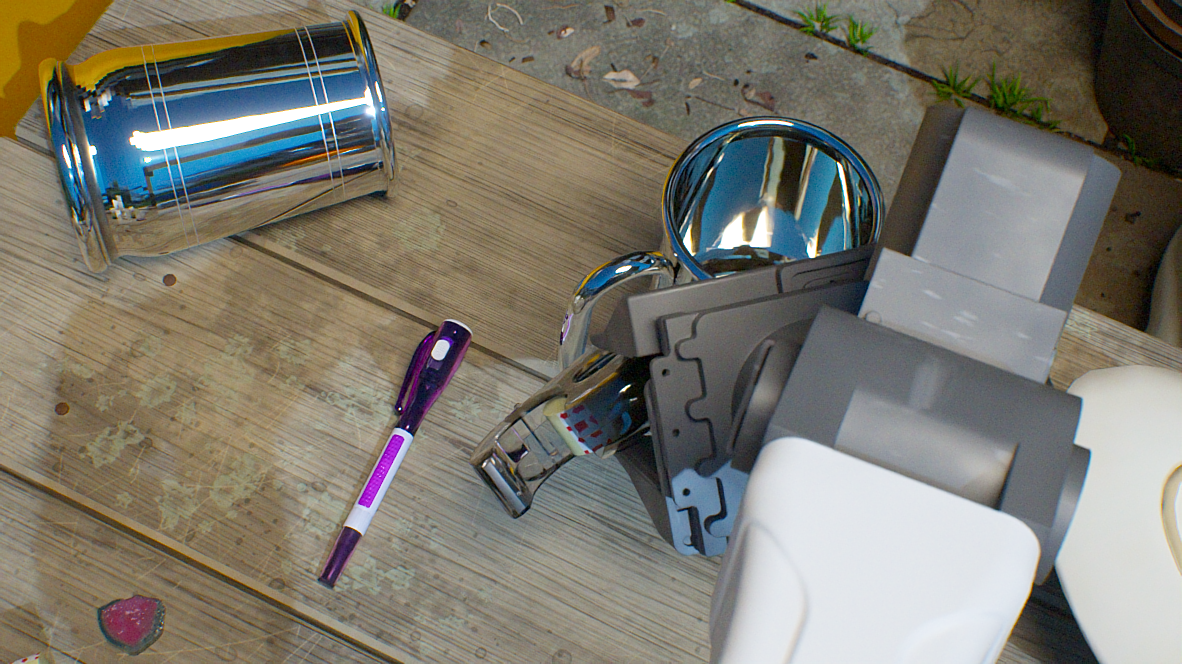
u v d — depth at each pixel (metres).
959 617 0.389
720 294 0.624
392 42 0.961
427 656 0.809
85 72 0.839
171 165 0.826
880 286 0.492
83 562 0.826
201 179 0.833
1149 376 0.767
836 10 1.951
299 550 0.831
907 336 0.454
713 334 0.600
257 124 0.835
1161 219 1.839
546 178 0.924
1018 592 0.401
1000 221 0.488
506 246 0.906
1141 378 0.766
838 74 1.912
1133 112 1.823
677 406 0.606
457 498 0.844
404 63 0.955
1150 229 1.833
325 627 0.823
